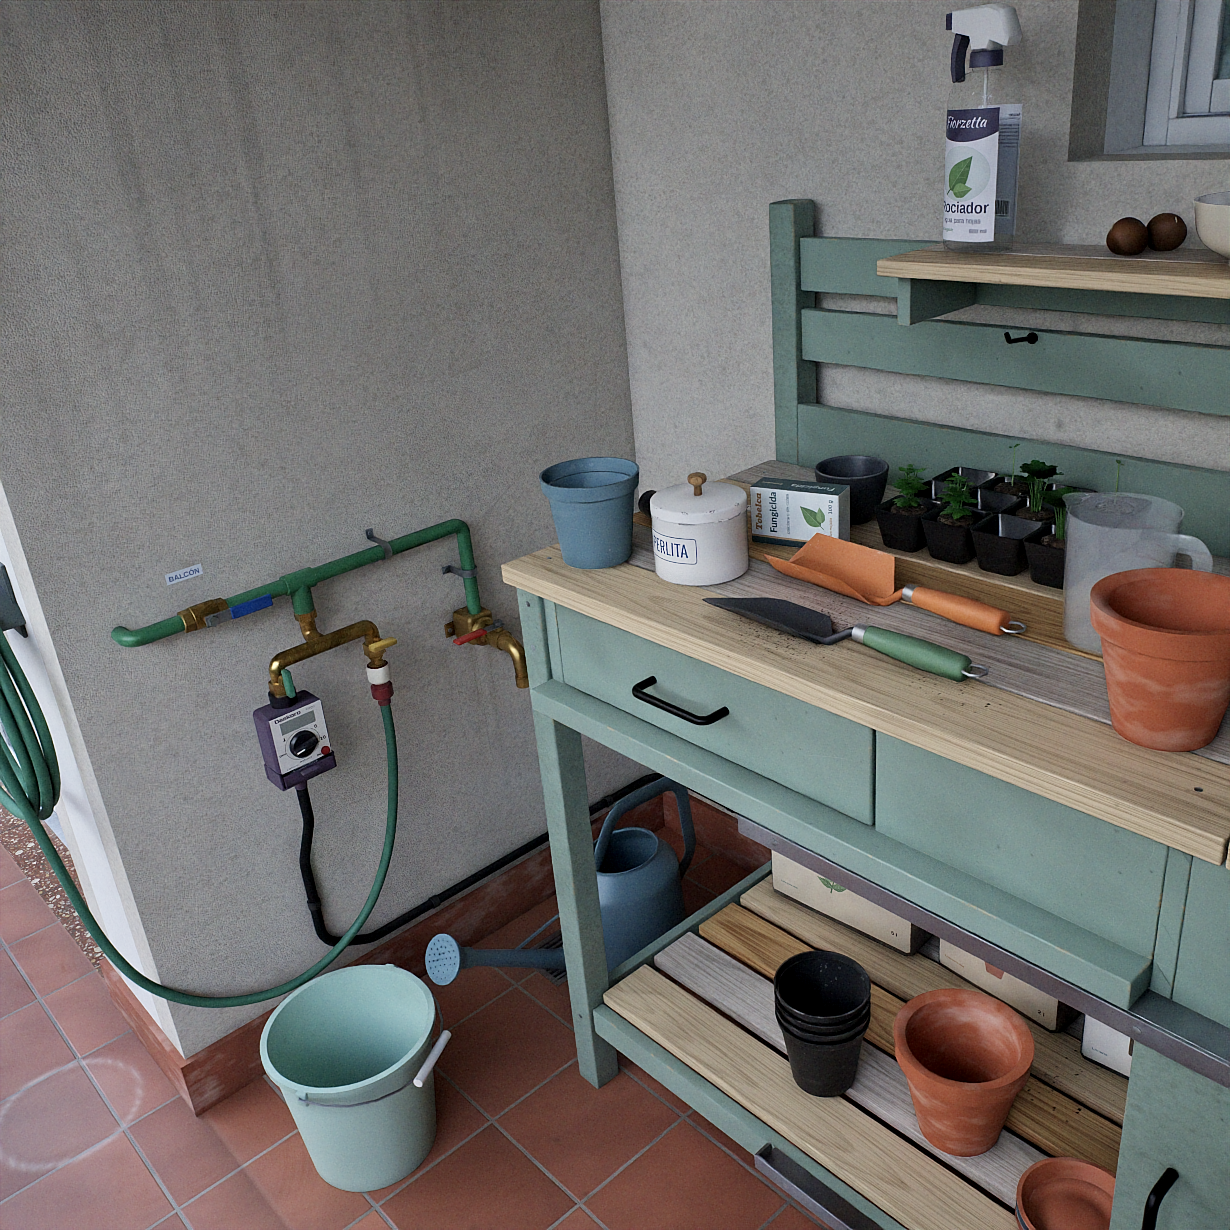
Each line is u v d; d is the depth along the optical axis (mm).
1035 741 962
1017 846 993
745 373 1785
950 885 1033
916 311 1320
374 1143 1574
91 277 1374
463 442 1792
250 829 1715
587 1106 1722
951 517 1305
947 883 1036
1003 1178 1358
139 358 1434
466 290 1725
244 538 1589
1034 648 1110
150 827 1606
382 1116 1558
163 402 1468
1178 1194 951
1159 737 925
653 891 1907
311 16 1468
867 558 1271
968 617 1122
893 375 1583
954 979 1656
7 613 1517
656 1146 1647
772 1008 1635
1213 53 1336
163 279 1429
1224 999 891
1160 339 1300
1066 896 972
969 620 1122
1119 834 912
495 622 1801
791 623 1192
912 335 1480
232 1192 1638
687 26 1644
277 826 1745
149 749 1576
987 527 1291
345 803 1818
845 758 1111
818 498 1350
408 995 1698
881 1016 1604
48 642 1469
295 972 1837
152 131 1377
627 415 2007
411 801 1906
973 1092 1302
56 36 1286
